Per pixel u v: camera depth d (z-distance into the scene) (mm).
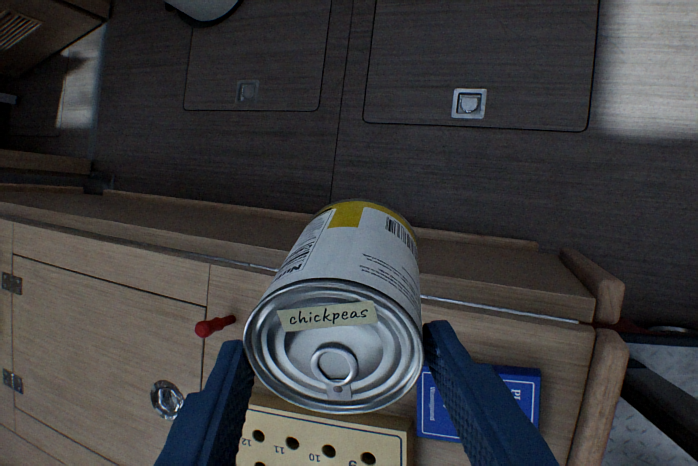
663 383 617
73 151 1565
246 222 687
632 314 893
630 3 876
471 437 130
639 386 621
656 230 873
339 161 1149
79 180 1389
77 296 504
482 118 1007
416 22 1061
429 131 1056
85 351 502
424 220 1066
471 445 131
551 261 550
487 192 1008
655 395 580
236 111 1272
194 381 435
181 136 1355
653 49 863
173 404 461
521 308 337
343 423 345
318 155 1172
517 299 338
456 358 158
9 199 652
